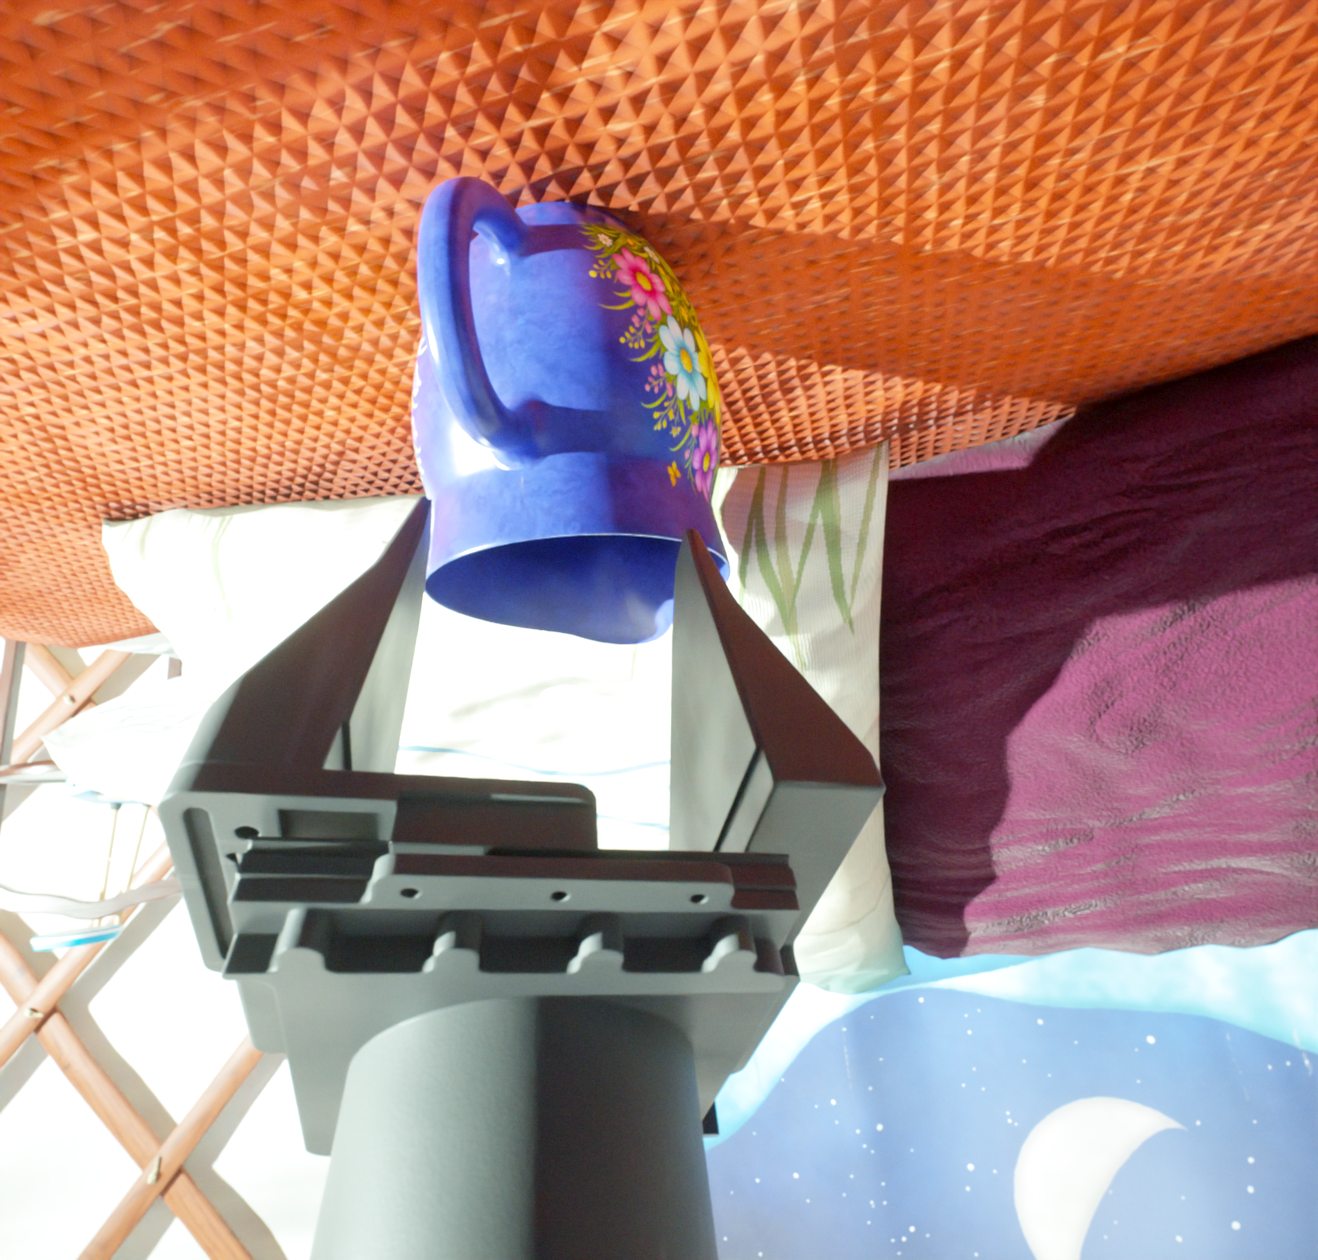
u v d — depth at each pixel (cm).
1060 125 23.0
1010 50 20.4
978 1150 92.4
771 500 31.4
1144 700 39.9
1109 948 51.4
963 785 44.9
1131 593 38.4
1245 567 37.3
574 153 22.4
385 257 25.9
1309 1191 83.5
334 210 23.7
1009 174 24.7
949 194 25.3
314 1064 11.8
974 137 23.1
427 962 10.5
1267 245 29.6
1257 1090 86.5
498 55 19.3
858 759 13.3
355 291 27.4
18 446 37.7
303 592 40.1
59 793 133.9
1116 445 38.6
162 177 21.9
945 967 98.1
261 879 10.2
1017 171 24.6
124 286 26.3
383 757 15.2
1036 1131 90.4
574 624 28.6
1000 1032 93.7
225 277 26.1
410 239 25.2
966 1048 95.1
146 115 20.0
